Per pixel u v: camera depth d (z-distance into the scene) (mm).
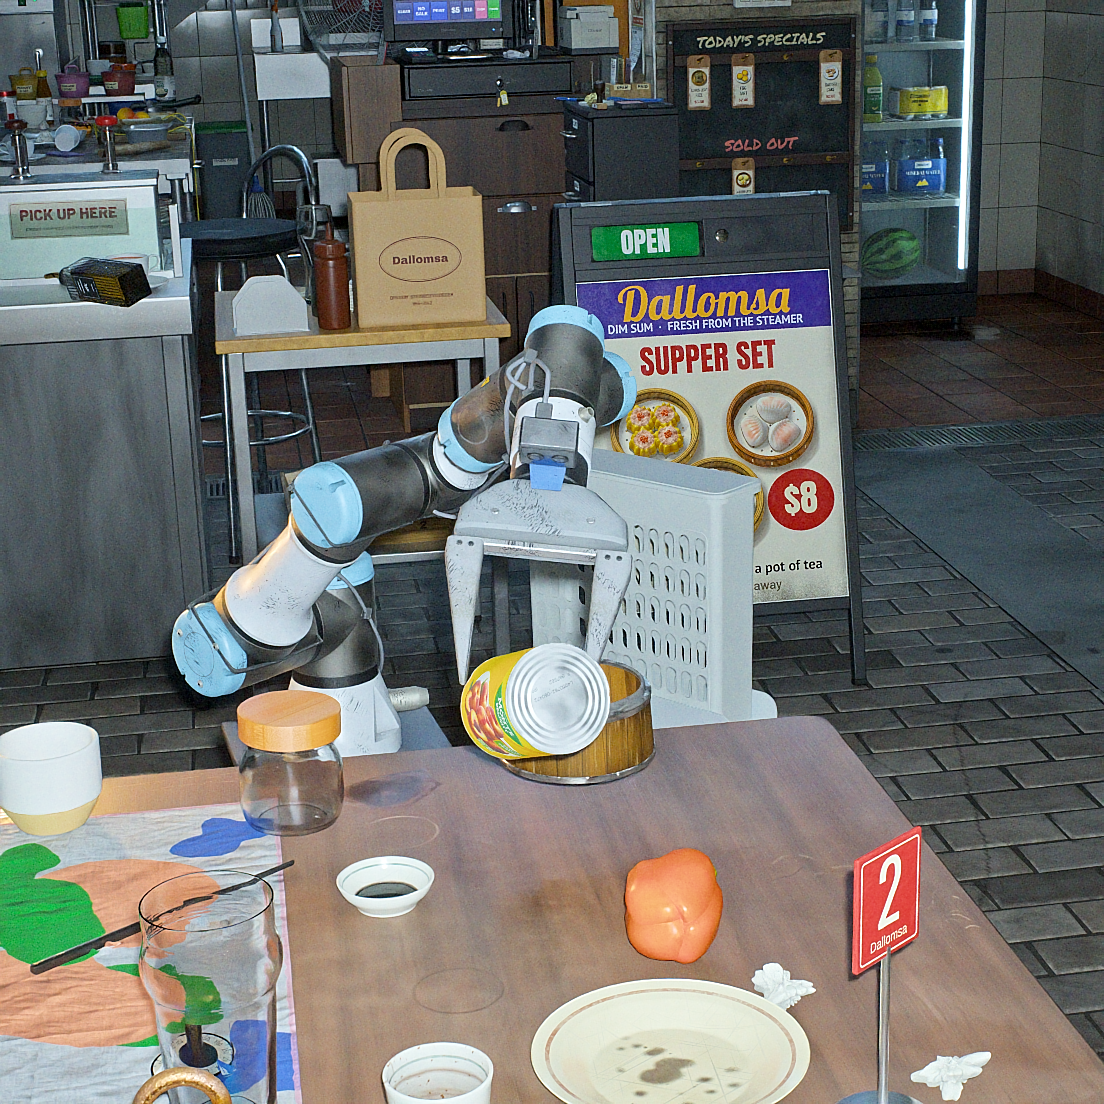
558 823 1691
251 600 1901
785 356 3998
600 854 1632
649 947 1423
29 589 3963
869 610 4509
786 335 3996
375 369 6704
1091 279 7694
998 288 8222
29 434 3877
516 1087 1306
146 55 10085
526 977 1443
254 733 1649
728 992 1377
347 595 2022
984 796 3535
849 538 4026
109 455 3914
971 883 3218
